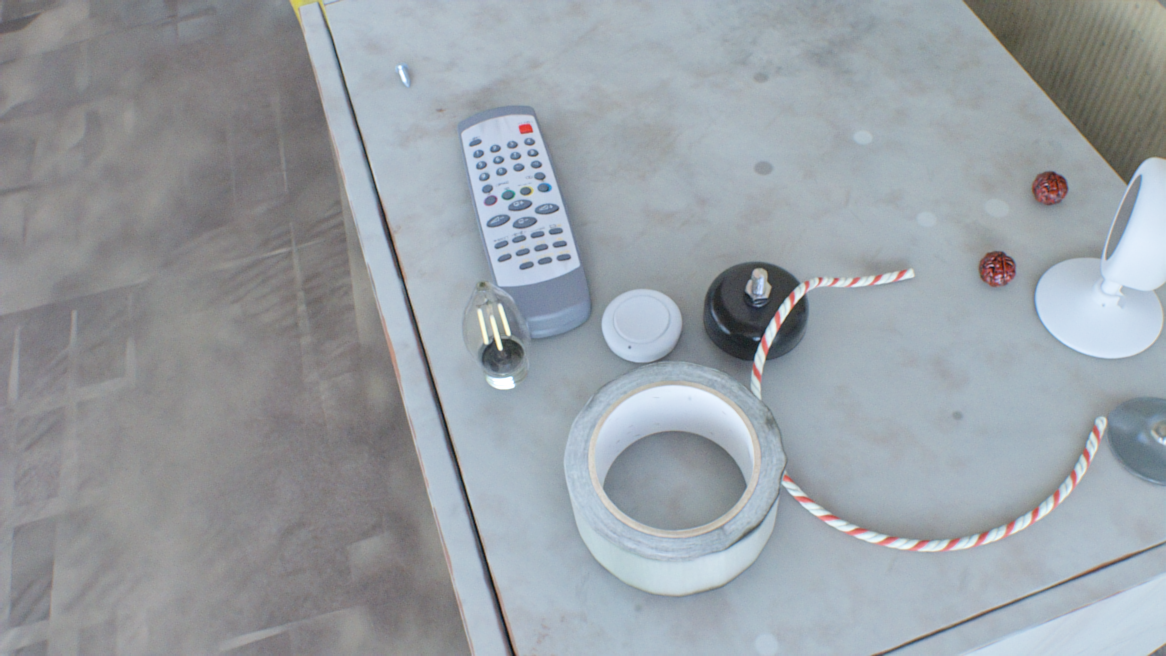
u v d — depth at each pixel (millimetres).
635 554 442
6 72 2151
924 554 479
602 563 484
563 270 564
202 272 1799
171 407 1642
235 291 1769
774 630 464
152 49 2159
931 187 606
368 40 721
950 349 542
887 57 672
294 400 1632
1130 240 465
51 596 1473
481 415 540
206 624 1432
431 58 705
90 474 1583
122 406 1651
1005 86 649
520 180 604
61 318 1763
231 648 1409
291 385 1649
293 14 2190
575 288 557
